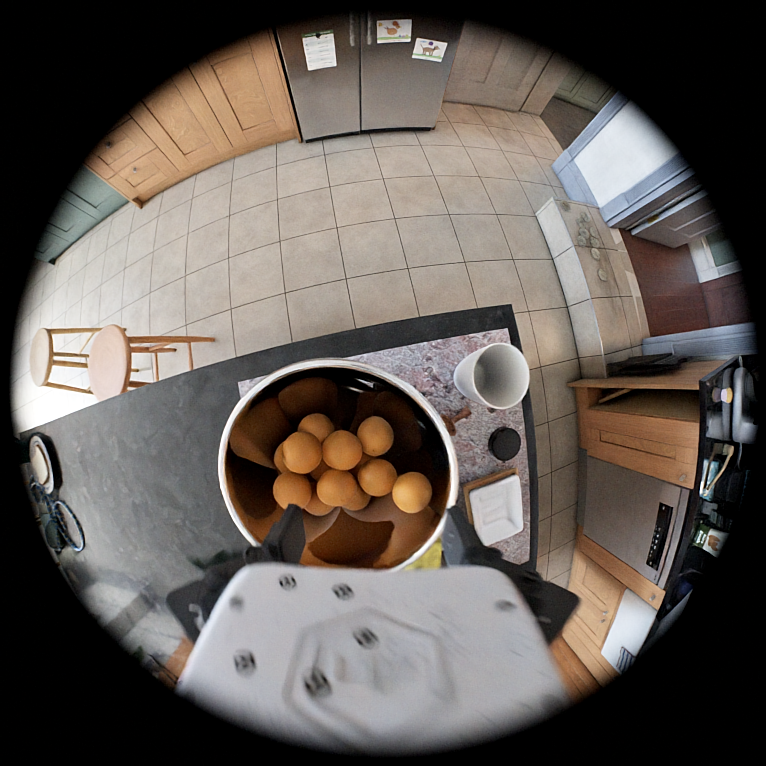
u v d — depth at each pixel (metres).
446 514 0.138
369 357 0.395
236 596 0.055
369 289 1.302
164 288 1.225
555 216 1.192
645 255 1.197
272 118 0.990
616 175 0.905
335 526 0.346
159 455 0.372
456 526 0.119
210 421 0.380
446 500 0.278
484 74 1.011
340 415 0.370
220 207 1.243
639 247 1.193
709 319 1.261
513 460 0.410
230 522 0.382
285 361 0.388
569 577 1.400
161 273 1.221
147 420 0.371
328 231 1.288
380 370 0.266
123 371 0.616
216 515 0.380
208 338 1.194
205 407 0.380
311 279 1.284
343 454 0.297
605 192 1.058
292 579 0.067
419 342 0.400
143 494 0.368
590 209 1.161
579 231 1.138
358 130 1.198
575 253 1.153
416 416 0.312
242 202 1.253
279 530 0.109
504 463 0.409
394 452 0.369
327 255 1.289
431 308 1.322
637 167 0.734
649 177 0.690
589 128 0.868
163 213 1.211
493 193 1.346
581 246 1.151
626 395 1.181
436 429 0.278
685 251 1.256
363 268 1.300
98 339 0.604
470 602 0.059
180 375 0.376
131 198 1.038
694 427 0.529
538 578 0.080
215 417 0.381
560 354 1.370
